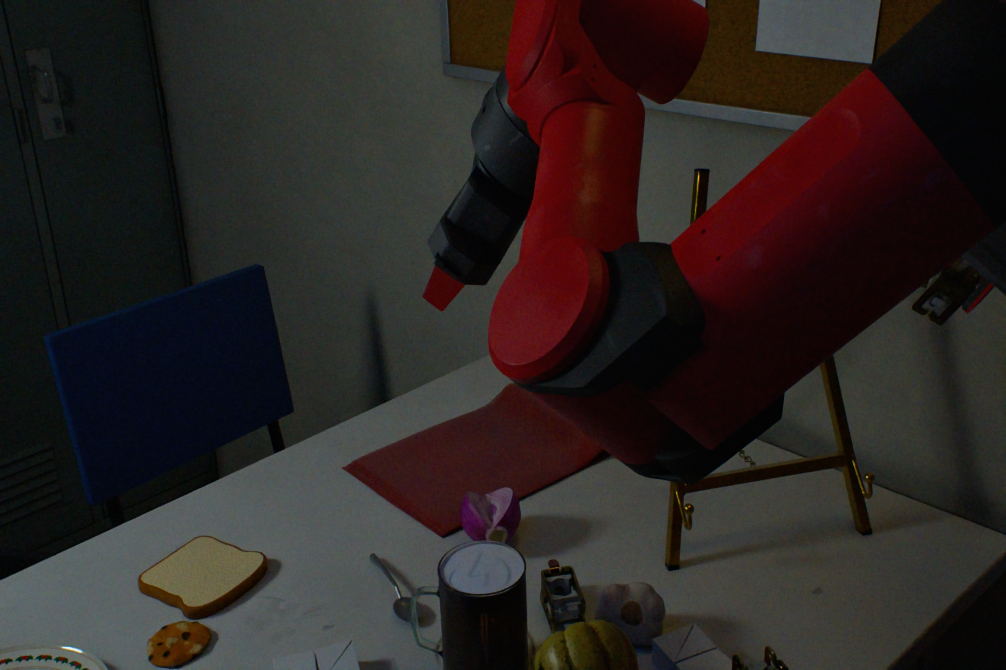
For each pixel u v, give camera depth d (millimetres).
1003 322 1253
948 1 506
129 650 1159
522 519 1340
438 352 2009
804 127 532
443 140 1840
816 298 514
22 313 2360
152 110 2456
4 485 2420
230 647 1153
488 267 836
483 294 1874
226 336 1842
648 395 542
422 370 2060
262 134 2230
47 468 2476
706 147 1466
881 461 1409
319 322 2272
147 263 2528
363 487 1422
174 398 1782
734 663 997
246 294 1864
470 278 838
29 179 2310
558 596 1151
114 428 1714
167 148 2502
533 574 1240
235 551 1282
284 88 2130
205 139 2394
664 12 738
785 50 1334
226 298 1837
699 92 1437
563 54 681
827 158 510
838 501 1355
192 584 1230
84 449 1683
